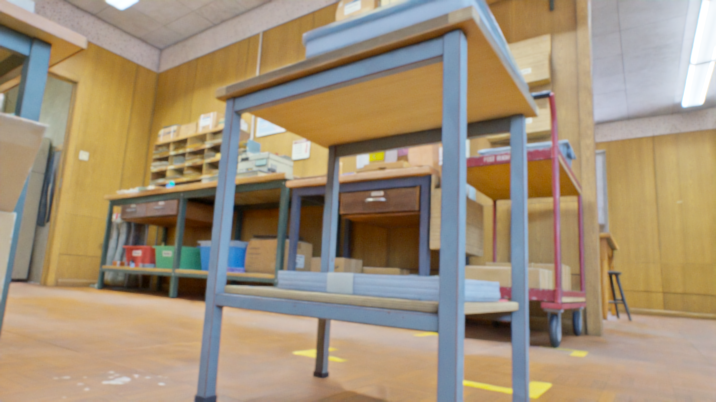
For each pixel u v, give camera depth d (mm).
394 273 2381
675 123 6138
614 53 4747
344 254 3151
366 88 690
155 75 5164
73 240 4339
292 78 670
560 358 1378
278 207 3609
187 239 4344
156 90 5157
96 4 4396
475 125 797
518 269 711
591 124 2407
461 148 493
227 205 725
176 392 731
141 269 3572
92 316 1788
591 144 2392
